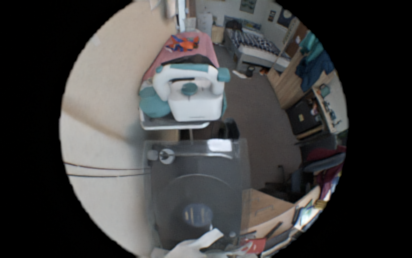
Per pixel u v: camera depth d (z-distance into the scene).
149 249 0.124
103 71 0.134
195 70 0.159
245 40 1.150
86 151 0.091
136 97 0.328
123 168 0.207
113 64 0.164
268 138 1.159
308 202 0.230
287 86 1.082
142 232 0.163
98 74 0.120
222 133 0.807
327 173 0.250
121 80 0.222
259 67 1.501
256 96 1.415
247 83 1.518
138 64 0.297
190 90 0.212
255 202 0.509
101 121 0.160
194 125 0.276
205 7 1.185
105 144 0.153
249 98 1.390
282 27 0.864
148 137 0.439
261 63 1.365
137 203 0.220
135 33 0.197
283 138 1.161
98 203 0.075
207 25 1.597
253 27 1.509
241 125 1.218
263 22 1.332
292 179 0.557
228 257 0.142
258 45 1.128
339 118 0.377
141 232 0.158
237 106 1.323
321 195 0.200
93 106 0.127
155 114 0.243
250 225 0.258
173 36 0.347
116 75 0.192
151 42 0.342
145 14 0.178
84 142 0.088
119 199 0.149
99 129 0.152
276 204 0.377
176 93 0.219
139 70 0.316
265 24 1.315
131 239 0.095
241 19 1.455
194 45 0.419
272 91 1.497
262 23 1.397
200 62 0.341
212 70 0.165
